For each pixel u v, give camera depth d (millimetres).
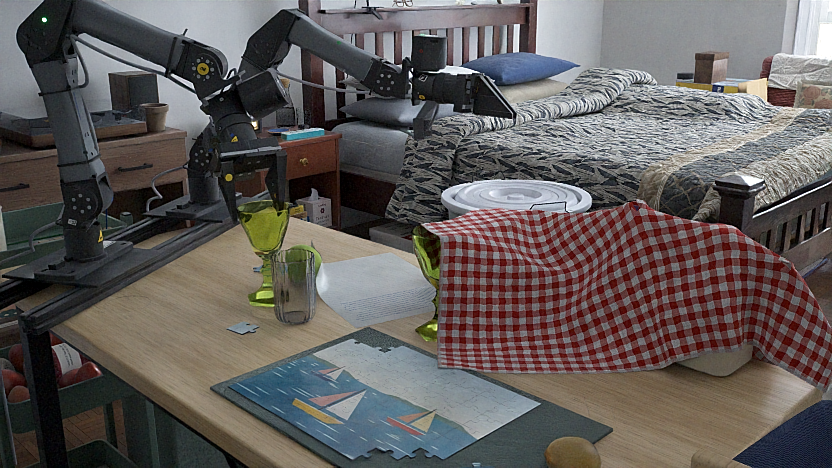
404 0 4120
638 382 1047
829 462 299
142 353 1142
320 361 1097
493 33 4698
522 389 1031
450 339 1154
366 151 3777
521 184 2910
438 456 873
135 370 1093
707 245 1041
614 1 5608
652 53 5489
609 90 4026
